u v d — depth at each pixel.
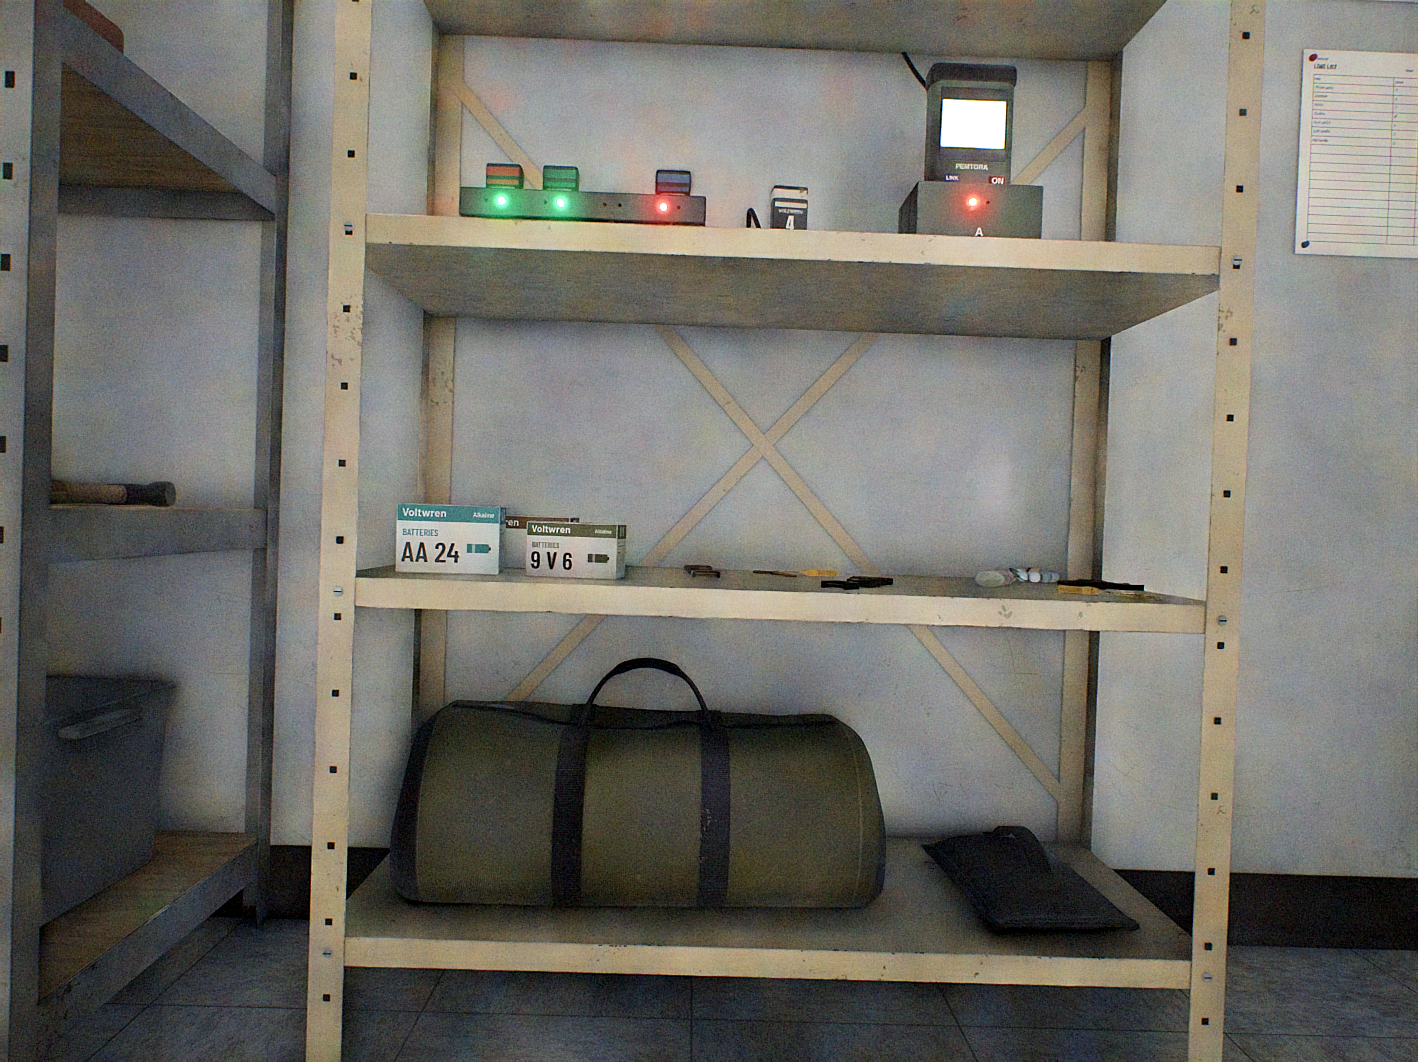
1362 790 1.333
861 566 1.314
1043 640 1.324
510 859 0.996
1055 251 0.956
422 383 1.273
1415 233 1.319
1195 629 0.964
